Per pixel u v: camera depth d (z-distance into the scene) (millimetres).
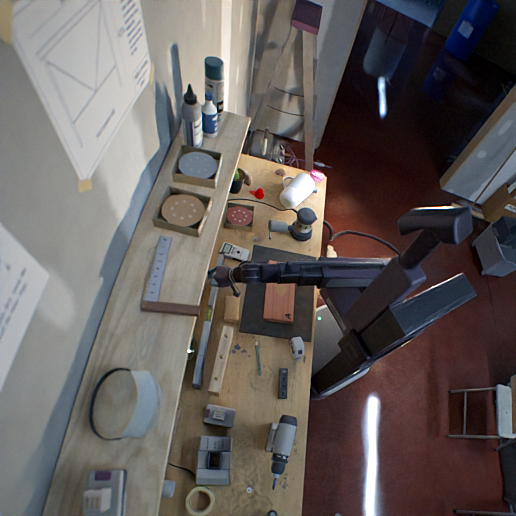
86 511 511
